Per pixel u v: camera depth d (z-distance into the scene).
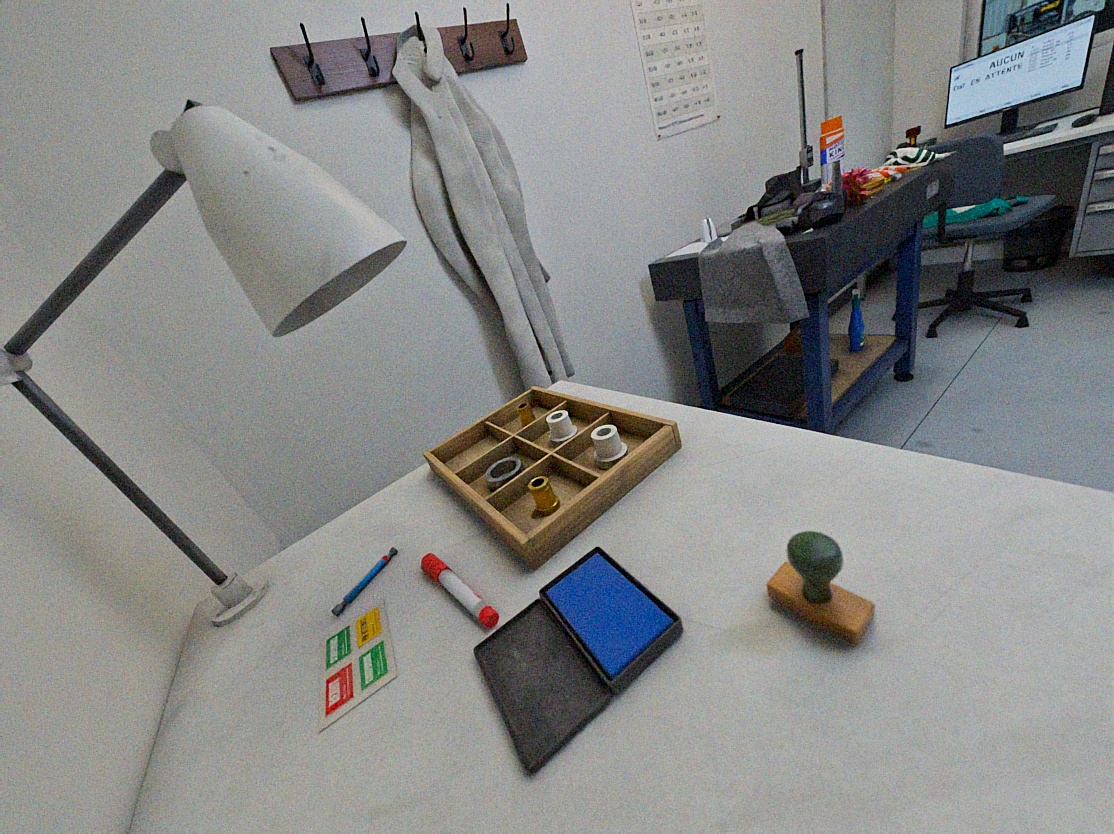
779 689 0.254
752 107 1.862
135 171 0.838
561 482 0.521
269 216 0.278
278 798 0.300
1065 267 2.225
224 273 0.946
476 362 1.341
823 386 1.354
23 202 0.766
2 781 0.276
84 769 0.327
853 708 0.234
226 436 1.006
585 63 1.356
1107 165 1.745
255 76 0.912
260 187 0.276
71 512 0.480
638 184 1.577
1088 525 0.276
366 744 0.313
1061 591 0.249
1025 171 2.335
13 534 0.394
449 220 1.162
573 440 0.552
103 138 0.806
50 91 0.760
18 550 0.389
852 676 0.247
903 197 1.283
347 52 0.980
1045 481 0.312
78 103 0.781
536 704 0.293
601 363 1.645
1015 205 1.850
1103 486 1.150
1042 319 1.898
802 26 1.952
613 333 1.651
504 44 1.178
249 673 0.421
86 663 0.383
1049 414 1.424
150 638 0.475
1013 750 0.200
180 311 0.917
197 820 0.306
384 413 1.207
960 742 0.208
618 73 1.434
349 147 1.035
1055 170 2.253
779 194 1.615
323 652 0.409
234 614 0.507
